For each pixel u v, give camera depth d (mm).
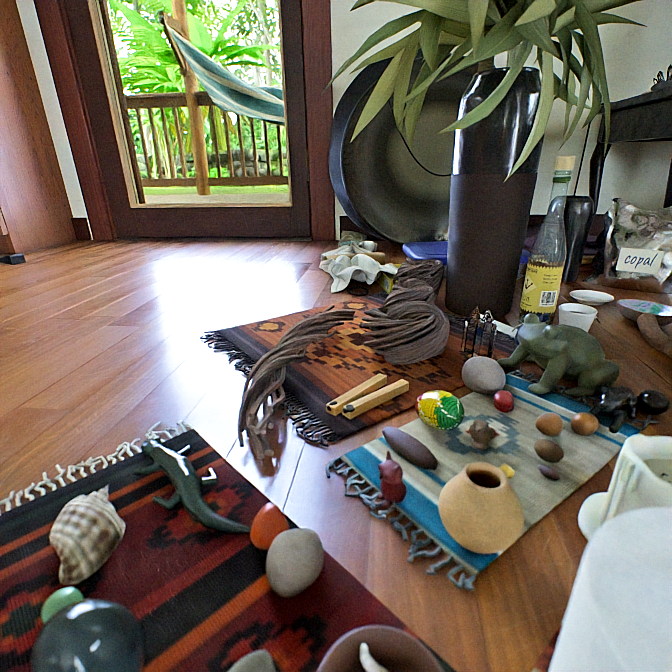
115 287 1027
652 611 155
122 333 739
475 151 664
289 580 265
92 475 392
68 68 1466
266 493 371
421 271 793
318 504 357
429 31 552
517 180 663
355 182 1328
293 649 247
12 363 633
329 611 268
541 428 429
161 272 1165
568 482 370
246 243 1571
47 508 355
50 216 1593
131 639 221
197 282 1055
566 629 186
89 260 1340
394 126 1298
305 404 500
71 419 488
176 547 315
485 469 310
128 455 424
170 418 485
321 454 419
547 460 392
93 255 1411
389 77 775
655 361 593
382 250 1388
